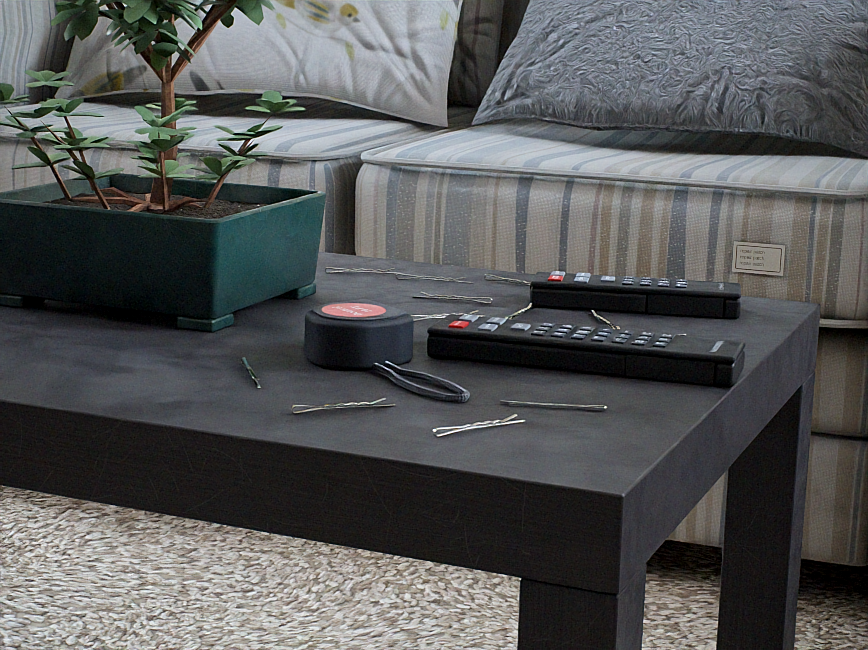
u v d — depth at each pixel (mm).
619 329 1110
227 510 868
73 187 1226
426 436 864
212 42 2112
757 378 1040
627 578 802
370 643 1596
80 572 1756
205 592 1711
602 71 1930
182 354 1024
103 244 1098
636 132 2065
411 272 1305
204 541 1857
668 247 1662
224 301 1089
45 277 1124
